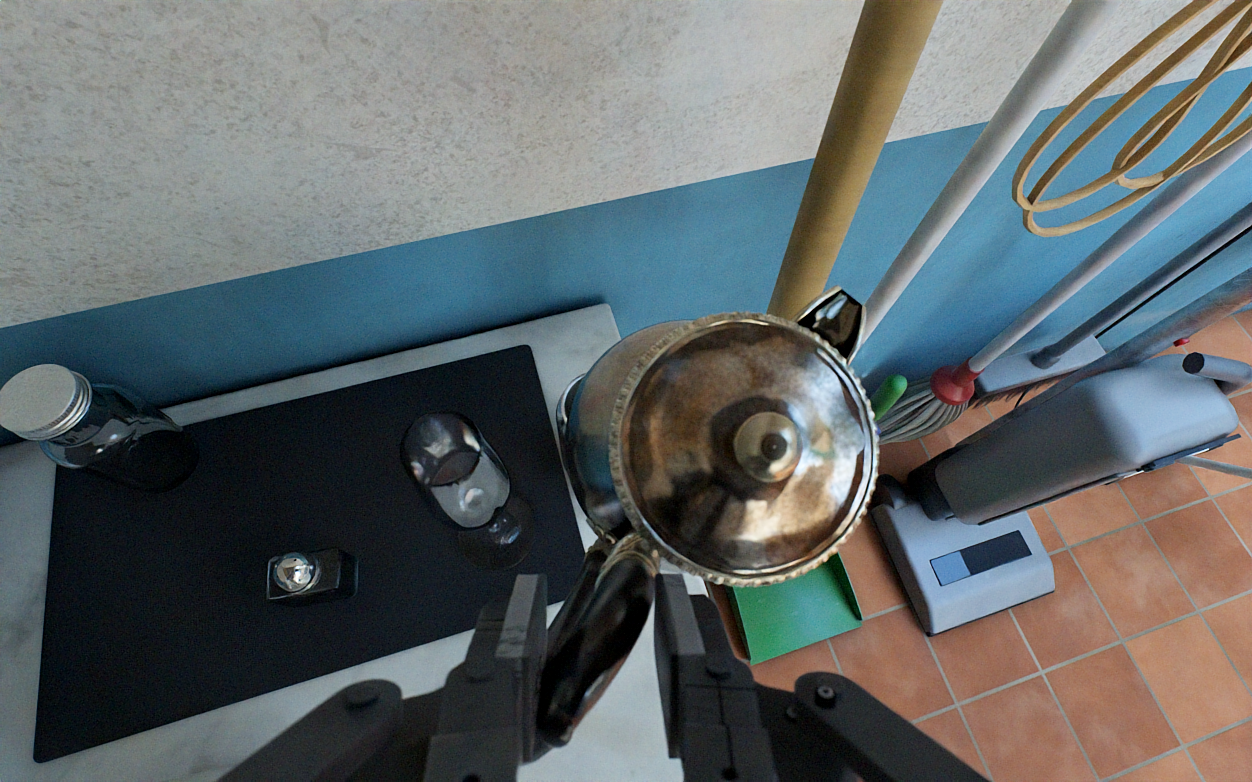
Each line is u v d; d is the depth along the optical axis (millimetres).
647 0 376
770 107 487
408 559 527
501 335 624
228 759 463
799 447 146
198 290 476
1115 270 1090
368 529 536
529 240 541
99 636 491
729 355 169
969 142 610
